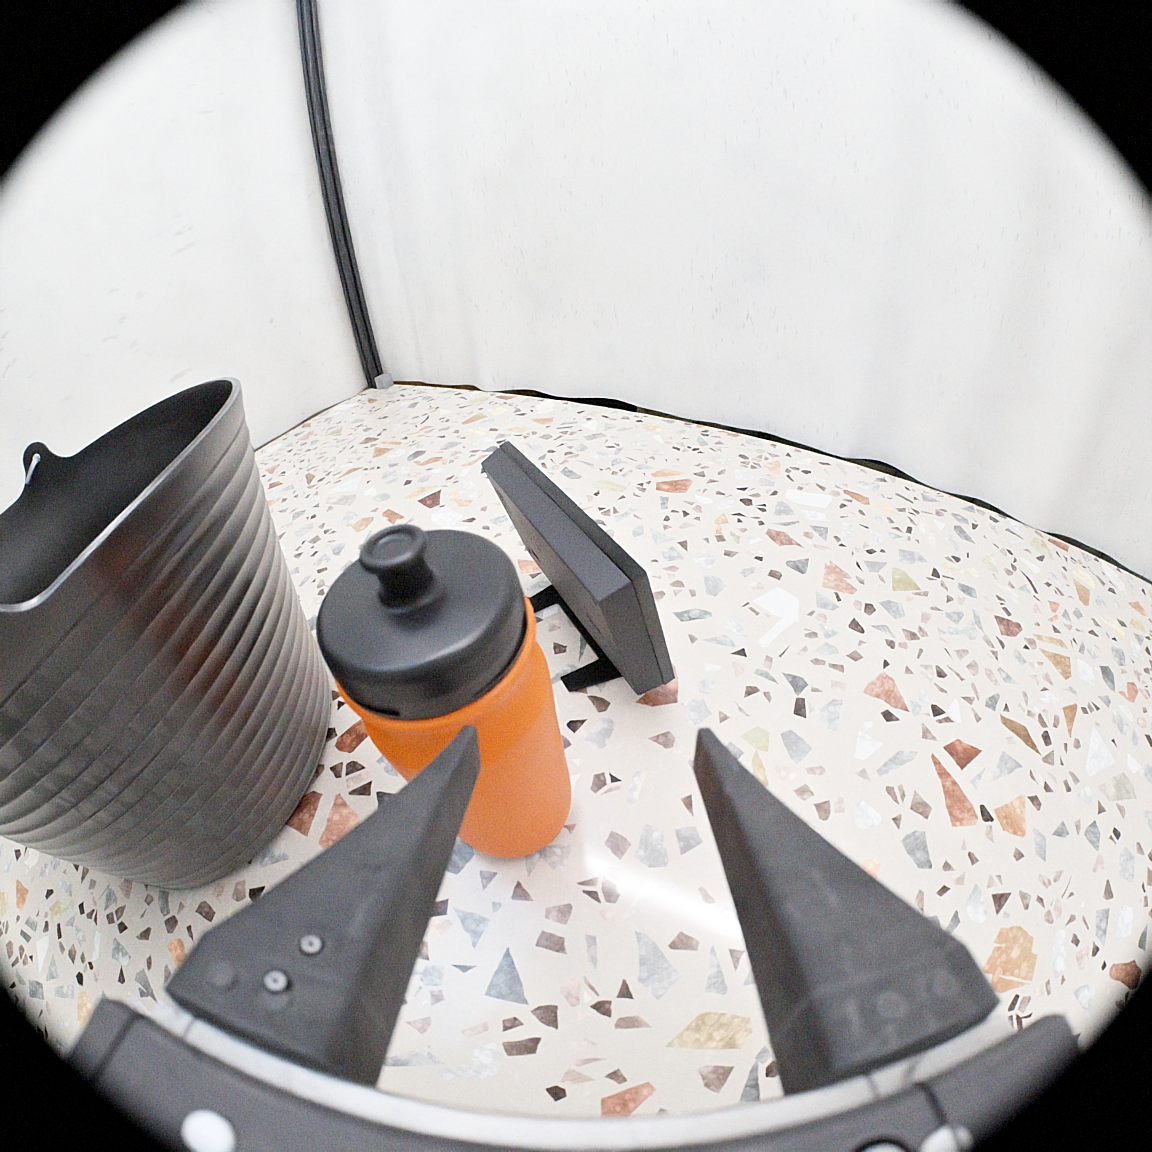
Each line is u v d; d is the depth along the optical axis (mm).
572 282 592
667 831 239
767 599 364
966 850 189
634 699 308
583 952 192
